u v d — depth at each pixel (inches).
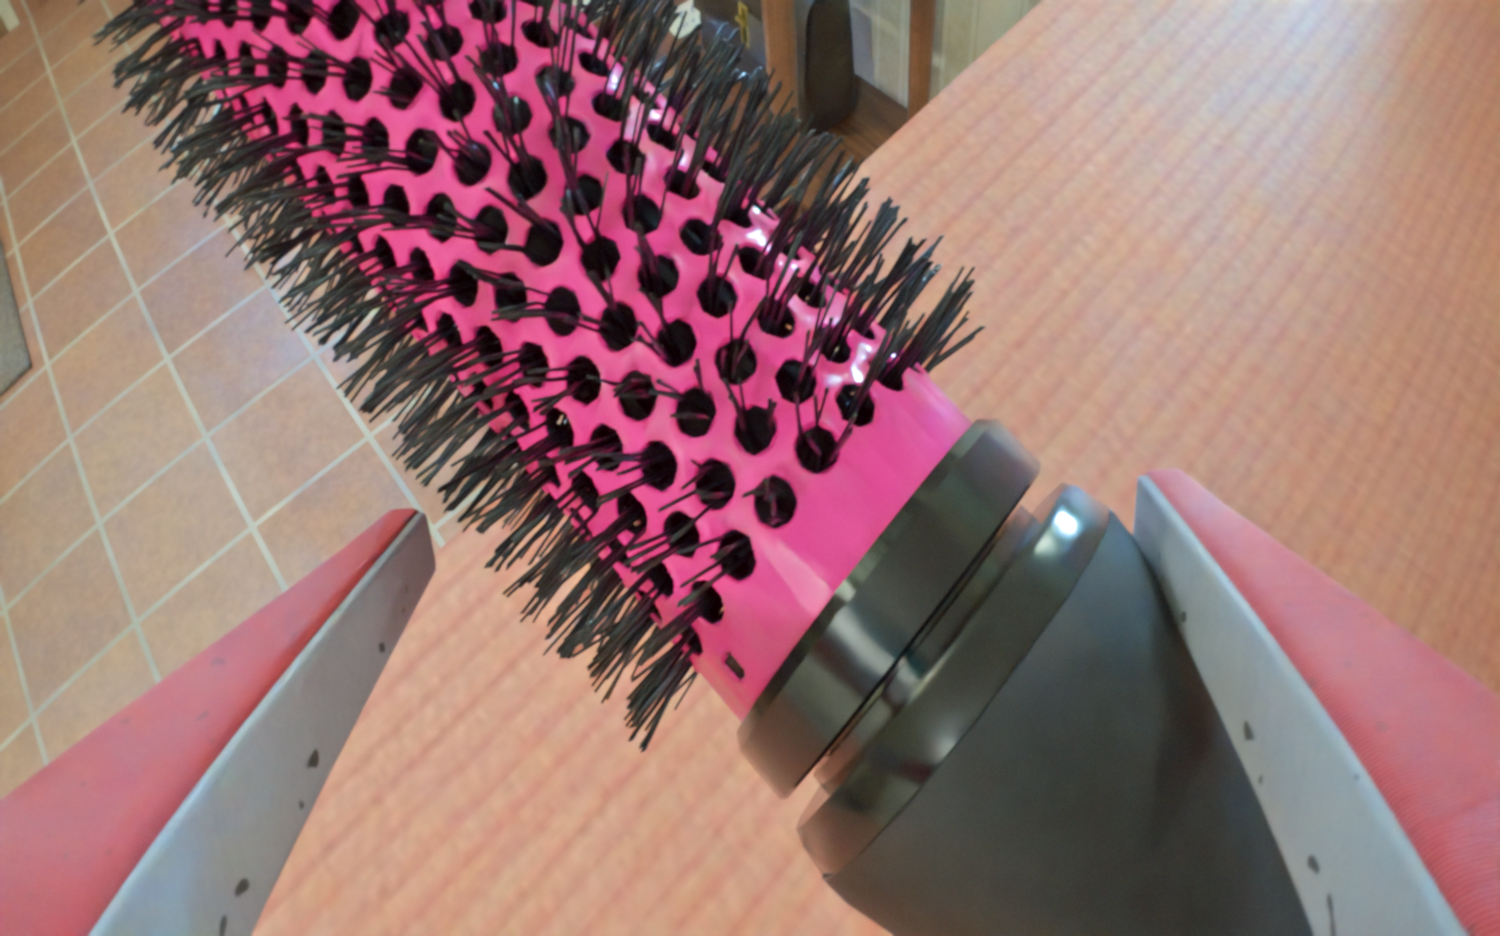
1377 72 11.92
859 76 58.69
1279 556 3.46
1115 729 3.42
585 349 3.91
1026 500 9.27
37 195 77.29
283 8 4.29
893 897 3.67
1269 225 10.71
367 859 8.19
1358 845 2.40
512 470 3.81
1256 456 9.24
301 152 4.15
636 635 4.39
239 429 60.52
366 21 4.19
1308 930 3.48
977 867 3.46
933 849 3.48
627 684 8.74
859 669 3.54
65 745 50.39
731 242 4.01
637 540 3.87
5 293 70.60
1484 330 9.68
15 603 55.66
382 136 4.20
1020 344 10.23
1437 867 2.09
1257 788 3.09
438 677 8.99
